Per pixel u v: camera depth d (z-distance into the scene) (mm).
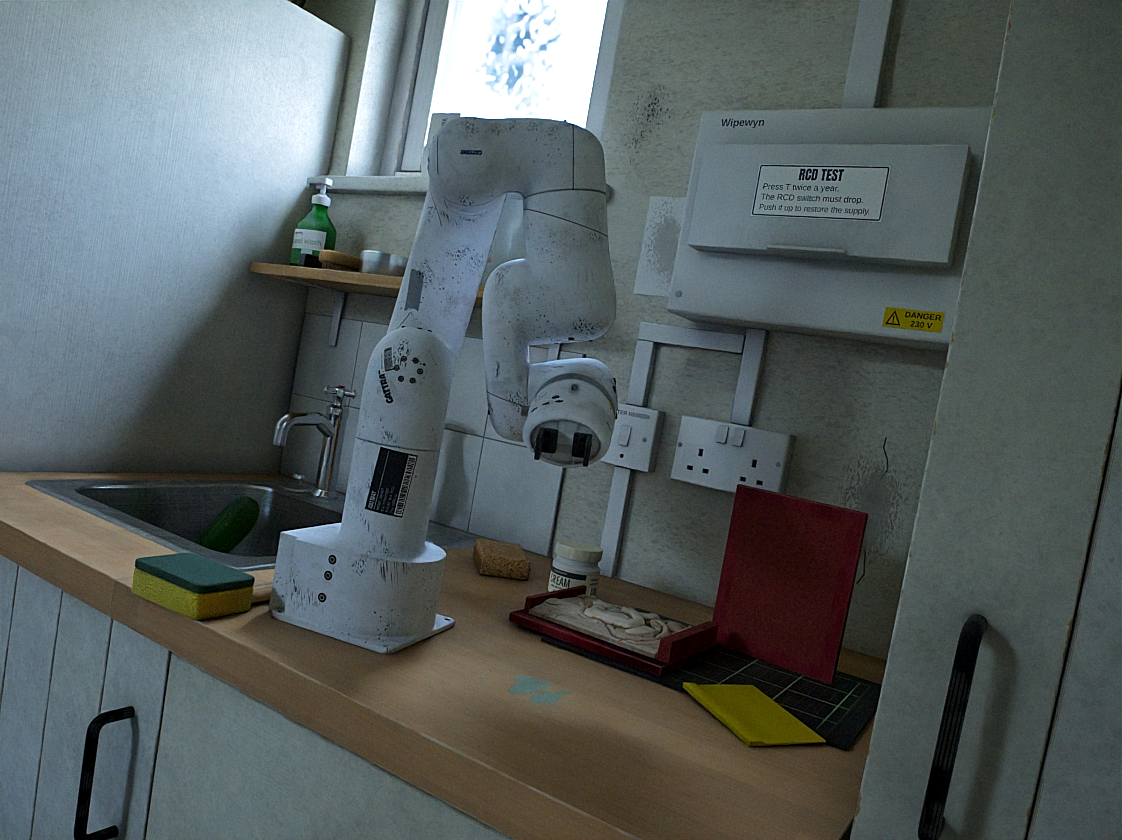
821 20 1073
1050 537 464
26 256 1138
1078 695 452
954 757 449
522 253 1305
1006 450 478
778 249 958
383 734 597
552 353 1250
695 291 1055
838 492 1029
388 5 1536
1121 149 455
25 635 895
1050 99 475
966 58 977
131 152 1235
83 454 1254
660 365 1169
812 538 860
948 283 898
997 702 473
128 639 790
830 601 844
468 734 590
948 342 896
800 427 1060
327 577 742
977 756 477
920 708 495
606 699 705
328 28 1490
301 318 1554
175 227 1315
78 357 1223
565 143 753
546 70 1430
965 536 487
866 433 1015
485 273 1341
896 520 991
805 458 1054
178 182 1306
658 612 1030
